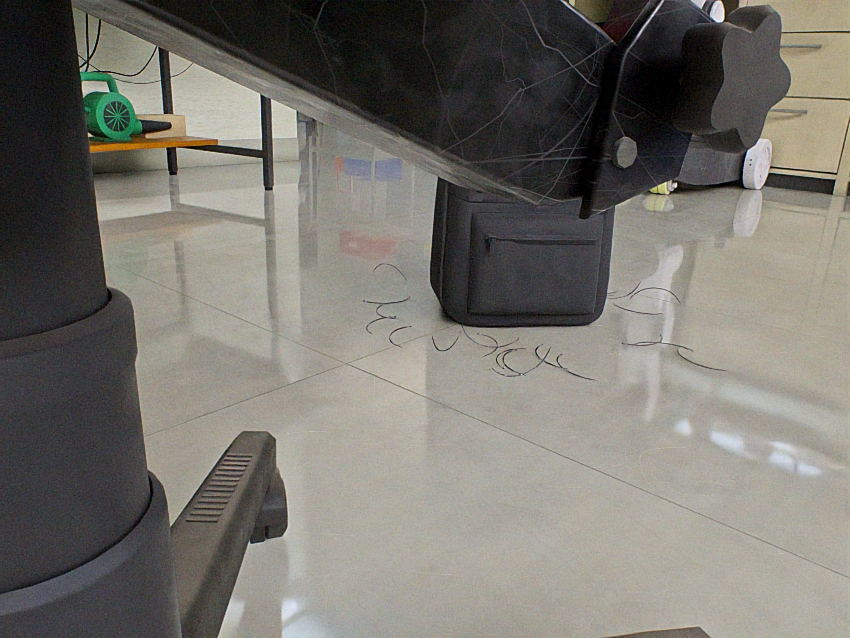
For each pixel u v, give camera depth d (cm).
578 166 24.3
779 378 89.1
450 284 100.1
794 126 270.8
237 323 100.1
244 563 50.8
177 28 16.2
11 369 15.5
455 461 65.9
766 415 78.5
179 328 97.1
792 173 274.9
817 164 268.4
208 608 32.3
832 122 262.0
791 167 274.7
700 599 49.3
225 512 38.9
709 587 50.5
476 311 98.9
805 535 57.1
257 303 109.3
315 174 261.2
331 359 88.7
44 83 15.3
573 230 96.4
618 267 142.1
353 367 86.7
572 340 99.3
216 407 74.5
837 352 99.3
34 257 15.8
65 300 16.7
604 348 96.8
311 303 110.5
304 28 17.6
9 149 14.9
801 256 159.8
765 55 22.8
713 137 24.0
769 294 127.4
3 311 15.6
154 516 20.3
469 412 76.0
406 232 166.5
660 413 77.8
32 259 15.8
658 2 23.2
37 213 15.7
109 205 183.3
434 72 20.1
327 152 342.8
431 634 45.0
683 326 107.5
